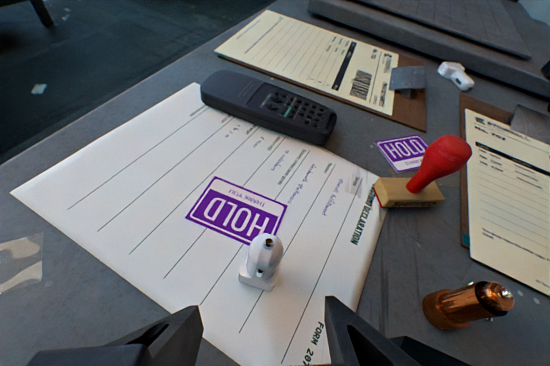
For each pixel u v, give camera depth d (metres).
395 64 0.440
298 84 0.349
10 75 1.548
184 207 0.209
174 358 0.086
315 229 0.217
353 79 0.382
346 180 0.258
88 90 1.584
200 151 0.249
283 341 0.163
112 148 0.233
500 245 0.236
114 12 2.252
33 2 1.805
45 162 0.213
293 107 0.286
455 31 0.475
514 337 0.190
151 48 1.997
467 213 0.255
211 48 0.375
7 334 0.143
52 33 1.894
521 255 0.233
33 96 1.475
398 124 0.336
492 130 0.360
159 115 0.270
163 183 0.219
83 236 0.182
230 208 0.214
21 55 1.680
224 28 2.425
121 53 1.887
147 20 2.265
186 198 0.214
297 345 0.163
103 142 0.235
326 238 0.214
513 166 0.316
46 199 0.194
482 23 0.535
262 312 0.172
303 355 0.160
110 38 1.985
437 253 0.224
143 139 0.246
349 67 0.404
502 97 0.440
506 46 0.467
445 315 0.172
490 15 0.590
